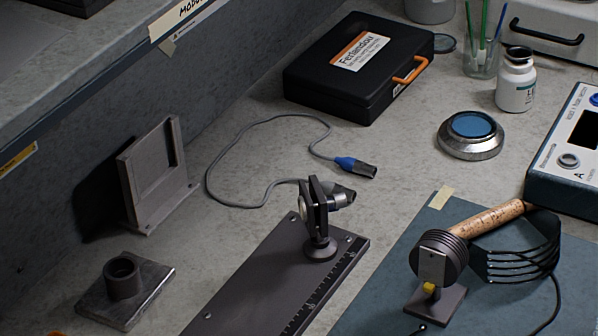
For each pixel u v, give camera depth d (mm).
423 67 1463
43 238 1186
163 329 1132
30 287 1191
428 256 1074
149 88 1287
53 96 754
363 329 1118
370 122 1424
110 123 1235
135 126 1285
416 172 1339
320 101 1448
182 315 1148
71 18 834
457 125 1379
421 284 1157
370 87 1415
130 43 820
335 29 1550
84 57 782
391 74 1440
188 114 1389
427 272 1091
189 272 1205
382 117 1445
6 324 1148
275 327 1109
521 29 1505
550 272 1170
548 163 1249
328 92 1428
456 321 1120
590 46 1491
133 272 1144
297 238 1225
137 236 1262
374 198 1300
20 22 833
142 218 1266
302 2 1586
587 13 1469
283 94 1504
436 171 1339
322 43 1518
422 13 1635
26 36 813
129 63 824
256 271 1182
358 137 1409
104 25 822
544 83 1497
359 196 1305
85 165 1216
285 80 1465
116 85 1223
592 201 1214
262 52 1521
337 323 1127
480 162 1350
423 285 1097
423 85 1507
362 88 1414
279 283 1164
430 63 1555
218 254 1229
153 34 841
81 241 1256
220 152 1396
